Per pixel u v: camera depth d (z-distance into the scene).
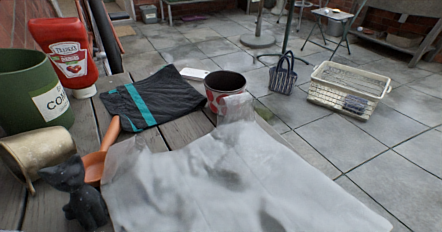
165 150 0.442
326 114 1.947
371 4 2.761
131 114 0.512
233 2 4.238
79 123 0.495
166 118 0.504
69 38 0.483
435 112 2.001
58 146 0.377
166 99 0.560
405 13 2.530
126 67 2.488
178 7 3.823
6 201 0.365
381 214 1.287
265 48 2.953
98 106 0.541
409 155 1.621
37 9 2.078
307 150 1.630
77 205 0.297
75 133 0.472
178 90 0.591
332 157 1.586
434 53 2.651
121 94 0.571
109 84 0.614
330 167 1.520
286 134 1.748
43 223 0.337
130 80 0.632
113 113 0.509
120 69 0.762
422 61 2.729
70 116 0.481
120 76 0.647
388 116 1.944
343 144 1.683
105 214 0.332
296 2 3.547
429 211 1.325
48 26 0.462
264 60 2.694
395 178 1.470
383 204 1.332
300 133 1.761
